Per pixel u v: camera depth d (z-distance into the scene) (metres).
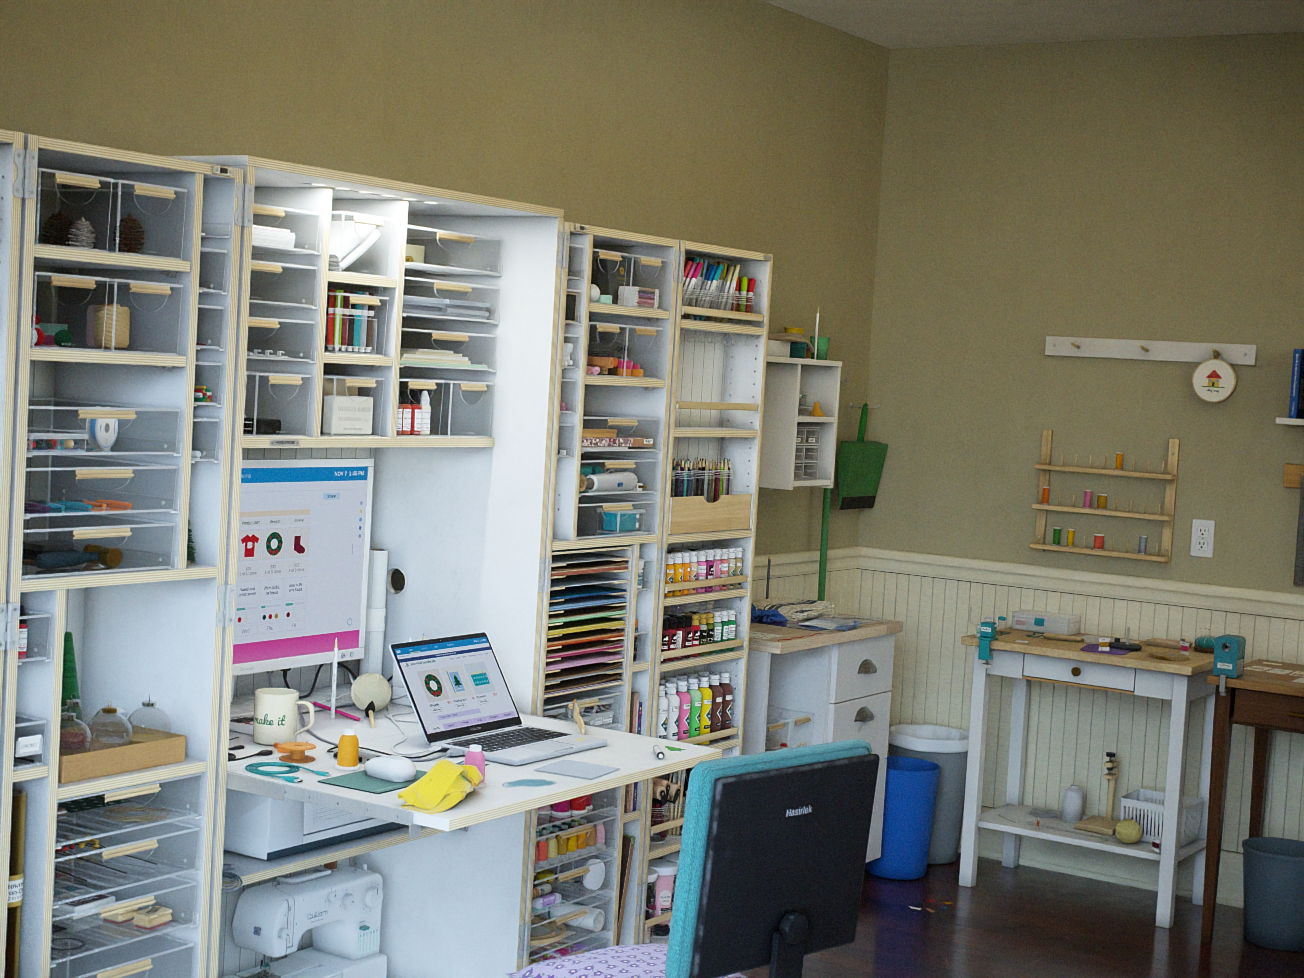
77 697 3.512
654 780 4.821
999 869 6.264
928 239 6.507
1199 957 5.415
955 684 6.485
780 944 3.040
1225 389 5.947
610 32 5.214
